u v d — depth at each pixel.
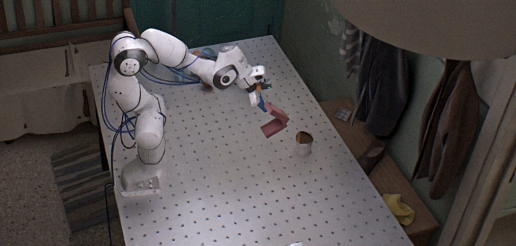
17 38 3.709
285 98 2.901
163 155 2.327
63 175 3.386
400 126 2.923
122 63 2.013
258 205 2.349
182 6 3.977
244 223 2.275
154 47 2.083
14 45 3.729
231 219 2.288
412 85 2.772
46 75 3.466
